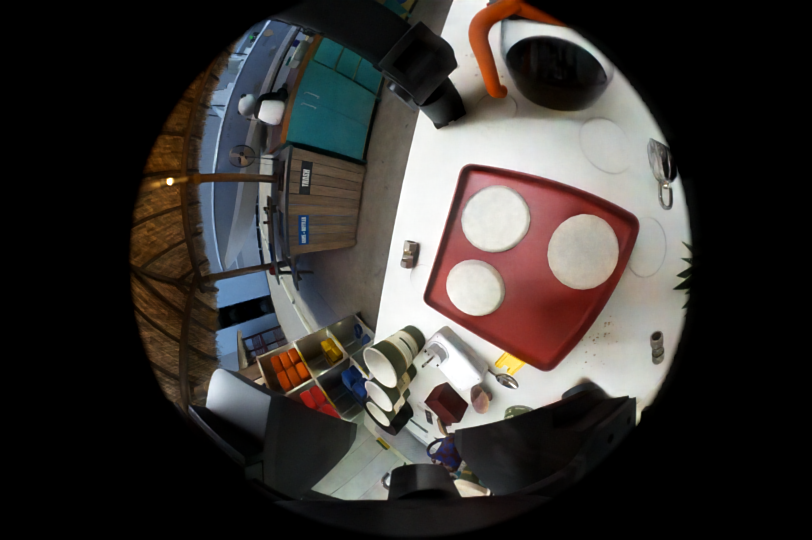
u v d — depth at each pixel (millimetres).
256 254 13096
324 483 533
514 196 162
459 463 222
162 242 962
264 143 4577
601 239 110
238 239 3947
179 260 1446
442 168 226
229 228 3404
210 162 6591
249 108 607
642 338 77
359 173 1557
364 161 1550
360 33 59
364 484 632
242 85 1665
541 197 153
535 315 177
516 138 156
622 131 66
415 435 428
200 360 1093
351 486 584
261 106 662
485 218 186
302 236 1337
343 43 68
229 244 3636
